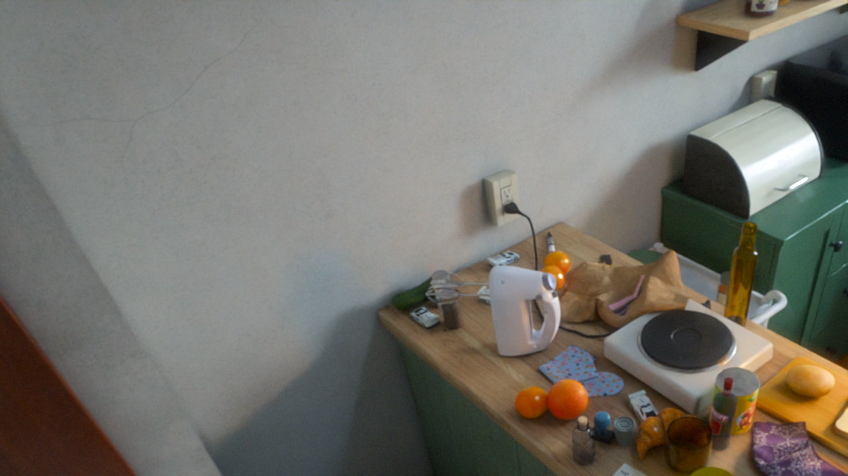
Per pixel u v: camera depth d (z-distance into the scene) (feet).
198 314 4.259
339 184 4.448
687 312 4.564
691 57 6.063
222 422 4.761
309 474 5.541
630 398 4.197
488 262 5.565
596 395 4.321
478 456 5.291
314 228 4.487
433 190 4.957
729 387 3.636
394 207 4.811
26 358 1.923
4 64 3.082
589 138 5.732
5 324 1.848
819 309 7.306
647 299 4.671
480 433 4.996
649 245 7.069
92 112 3.386
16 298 1.885
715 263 6.685
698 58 6.071
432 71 4.484
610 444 4.019
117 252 3.777
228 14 3.560
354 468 5.847
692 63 6.111
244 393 4.761
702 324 4.459
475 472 5.551
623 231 6.665
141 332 4.082
